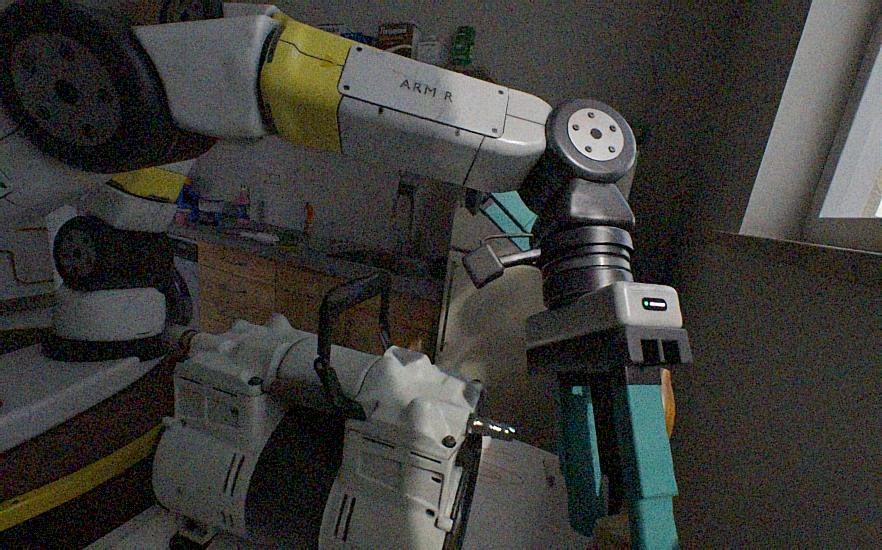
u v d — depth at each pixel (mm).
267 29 249
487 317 1344
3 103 241
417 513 324
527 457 656
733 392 642
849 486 344
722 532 564
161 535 435
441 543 312
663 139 1581
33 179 270
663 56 1534
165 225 663
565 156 265
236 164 2635
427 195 2070
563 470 269
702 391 799
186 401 385
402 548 318
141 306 654
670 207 1611
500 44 1785
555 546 491
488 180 299
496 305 1323
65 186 291
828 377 408
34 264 2870
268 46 249
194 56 243
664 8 1494
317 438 377
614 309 219
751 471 522
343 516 335
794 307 511
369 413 335
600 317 229
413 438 312
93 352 586
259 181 2571
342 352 391
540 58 1723
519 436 1370
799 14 751
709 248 1009
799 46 718
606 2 1584
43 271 2925
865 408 347
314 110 258
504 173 290
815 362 437
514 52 1765
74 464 455
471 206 532
